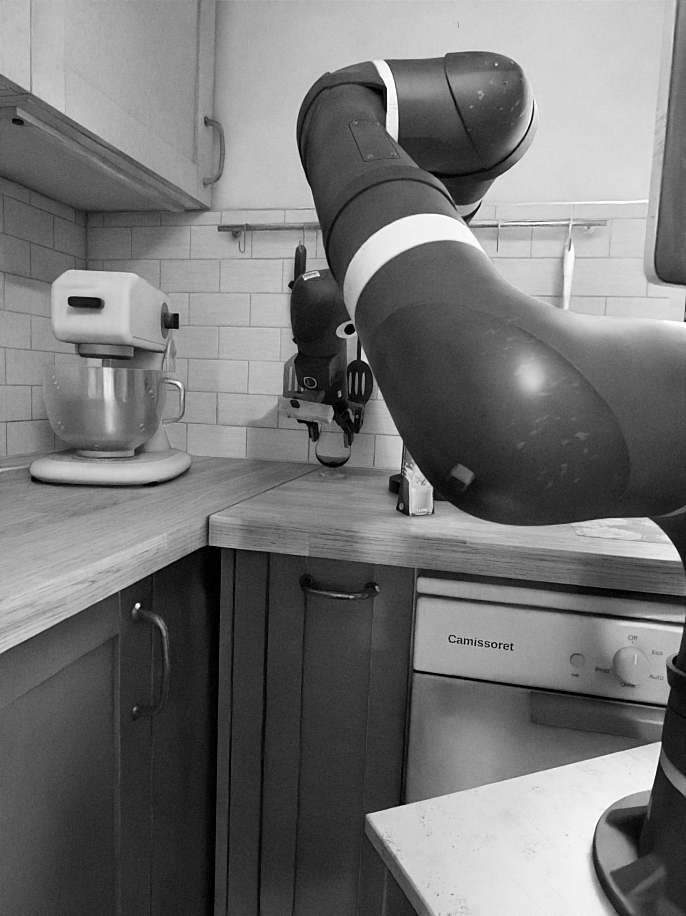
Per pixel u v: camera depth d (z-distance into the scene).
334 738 0.882
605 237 1.250
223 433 1.483
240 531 0.832
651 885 0.411
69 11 0.947
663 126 0.346
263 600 0.878
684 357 0.377
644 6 1.202
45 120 0.965
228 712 0.908
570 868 0.448
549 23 1.244
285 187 1.400
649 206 0.355
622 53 1.219
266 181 1.409
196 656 0.934
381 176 0.466
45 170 1.205
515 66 0.615
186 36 1.287
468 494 0.361
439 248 0.411
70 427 1.018
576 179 1.261
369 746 0.863
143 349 1.160
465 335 0.361
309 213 1.384
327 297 0.976
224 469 1.288
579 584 0.738
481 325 0.361
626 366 0.357
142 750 0.798
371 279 0.425
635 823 0.470
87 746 0.696
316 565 0.854
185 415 1.501
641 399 0.353
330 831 0.898
